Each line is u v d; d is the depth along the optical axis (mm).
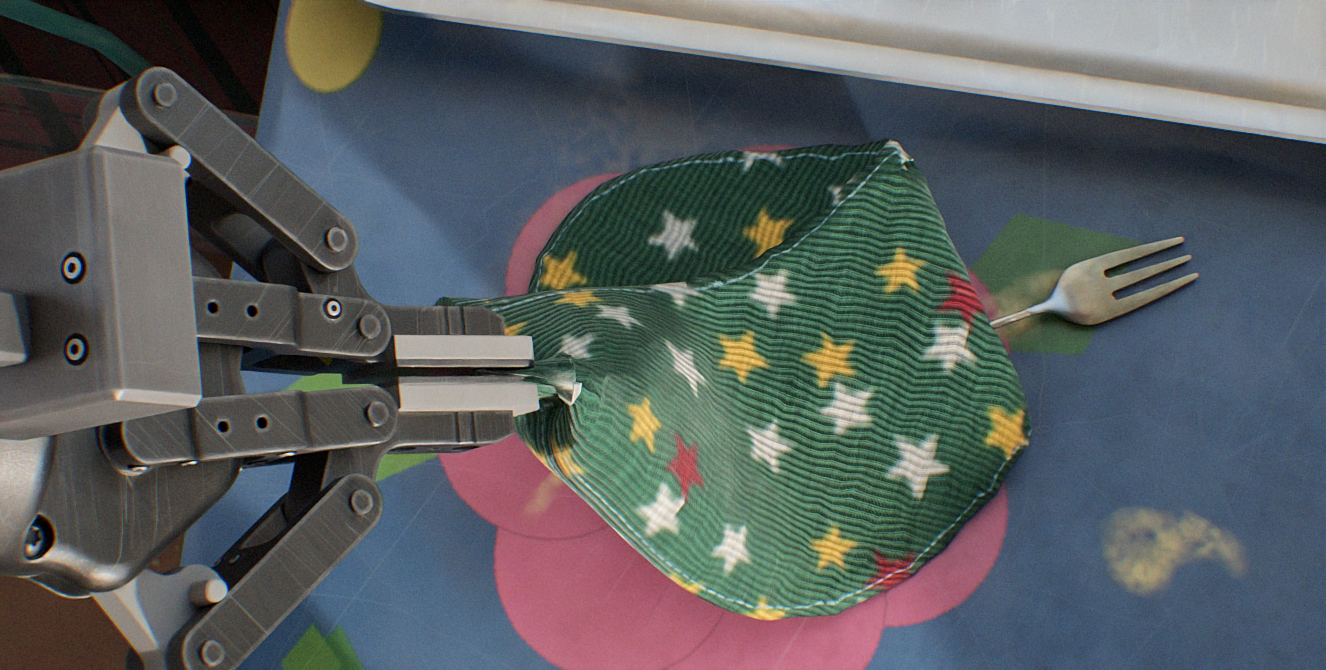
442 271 759
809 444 741
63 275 516
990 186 764
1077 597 741
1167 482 747
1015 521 745
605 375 694
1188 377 753
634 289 737
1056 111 768
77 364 513
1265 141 766
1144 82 754
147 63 1232
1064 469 748
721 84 770
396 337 662
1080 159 765
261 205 646
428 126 768
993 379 738
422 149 766
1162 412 751
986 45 769
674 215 758
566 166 765
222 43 1570
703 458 715
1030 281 758
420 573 743
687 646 739
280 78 771
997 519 745
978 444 739
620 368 700
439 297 758
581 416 688
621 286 739
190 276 529
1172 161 765
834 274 745
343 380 677
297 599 635
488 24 753
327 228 655
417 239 761
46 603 1508
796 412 741
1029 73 747
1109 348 755
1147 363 754
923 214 744
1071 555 743
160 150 643
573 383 683
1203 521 745
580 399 686
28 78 1276
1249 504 746
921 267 742
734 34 749
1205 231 761
